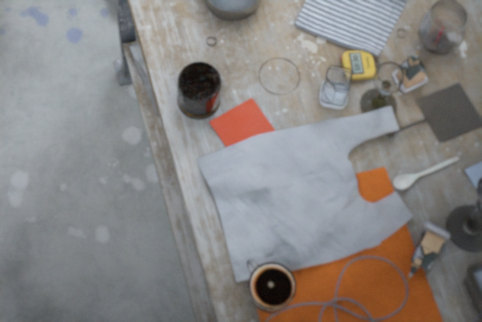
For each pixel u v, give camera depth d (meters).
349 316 1.967
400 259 2.018
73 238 2.915
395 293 1.987
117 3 2.781
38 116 3.089
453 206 2.069
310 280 2.000
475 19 2.267
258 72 2.210
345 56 2.209
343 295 1.986
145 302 2.830
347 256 2.021
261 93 2.187
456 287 1.993
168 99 2.182
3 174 3.005
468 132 2.143
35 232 2.923
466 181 2.093
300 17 2.265
